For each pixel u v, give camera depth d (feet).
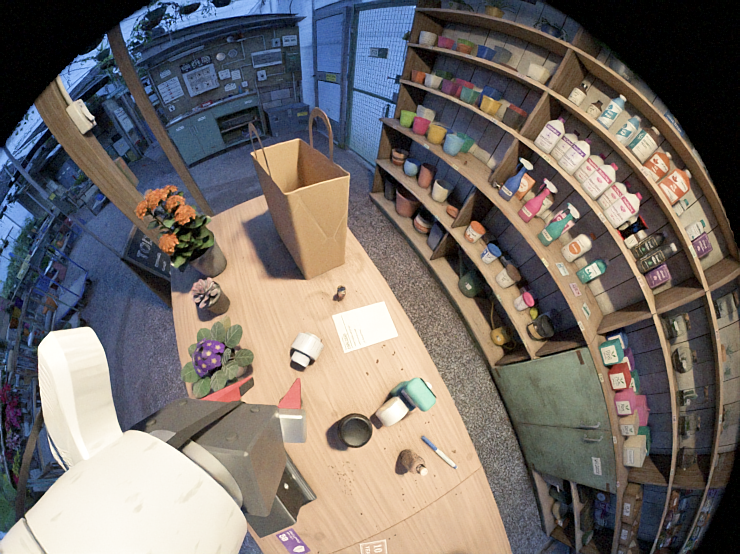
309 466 1.267
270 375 1.407
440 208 3.892
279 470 0.326
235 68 3.146
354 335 1.513
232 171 6.389
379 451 1.320
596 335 1.851
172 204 0.842
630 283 1.299
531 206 1.995
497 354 4.450
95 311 4.410
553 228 1.862
